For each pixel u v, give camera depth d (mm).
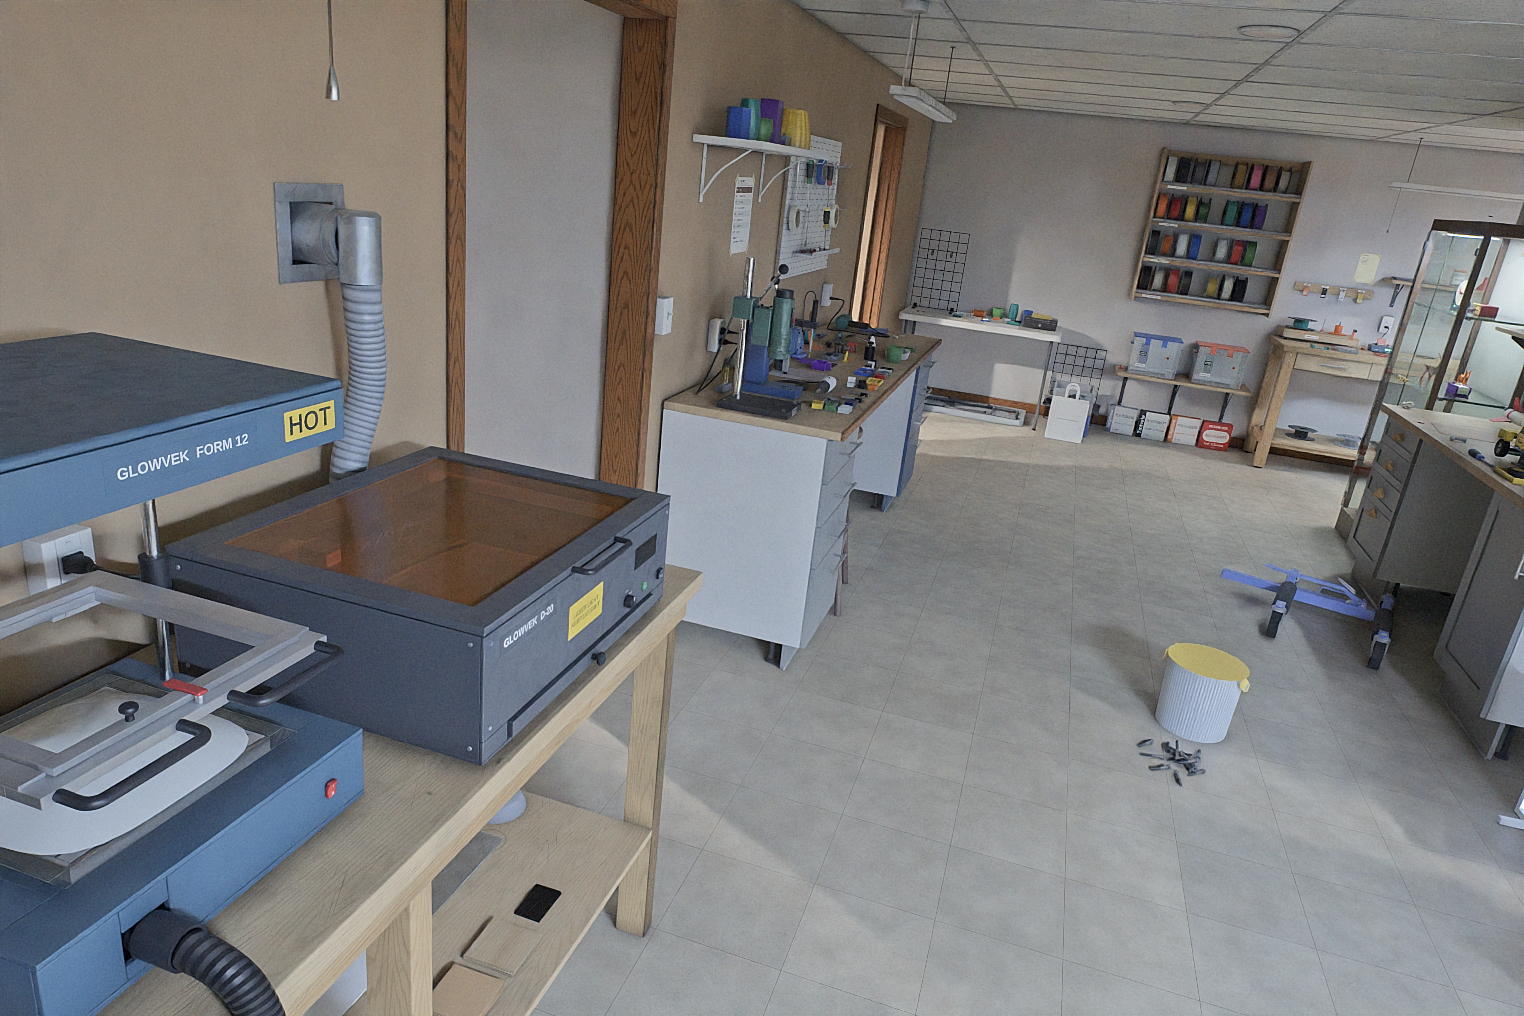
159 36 1323
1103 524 5458
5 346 1006
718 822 2644
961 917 2399
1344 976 2347
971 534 5067
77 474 761
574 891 1926
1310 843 2839
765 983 2141
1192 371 7574
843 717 3224
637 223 2972
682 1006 2059
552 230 3119
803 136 3685
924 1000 2143
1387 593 4455
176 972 888
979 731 3232
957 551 4808
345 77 1660
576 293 3157
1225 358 7477
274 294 1605
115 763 855
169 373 974
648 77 2834
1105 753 3185
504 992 1681
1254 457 7111
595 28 2892
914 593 4260
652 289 3044
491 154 3108
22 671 1315
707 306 3582
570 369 3243
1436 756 3396
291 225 1608
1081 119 7307
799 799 2779
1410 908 2611
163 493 841
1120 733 3316
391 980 1266
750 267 3213
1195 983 2275
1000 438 7110
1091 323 7696
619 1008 2037
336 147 1672
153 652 1471
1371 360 6641
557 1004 2030
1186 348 7540
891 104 5997
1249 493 6405
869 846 2616
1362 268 7034
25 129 1181
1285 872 2700
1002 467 6365
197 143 1412
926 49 4747
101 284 1314
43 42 1181
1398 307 7036
